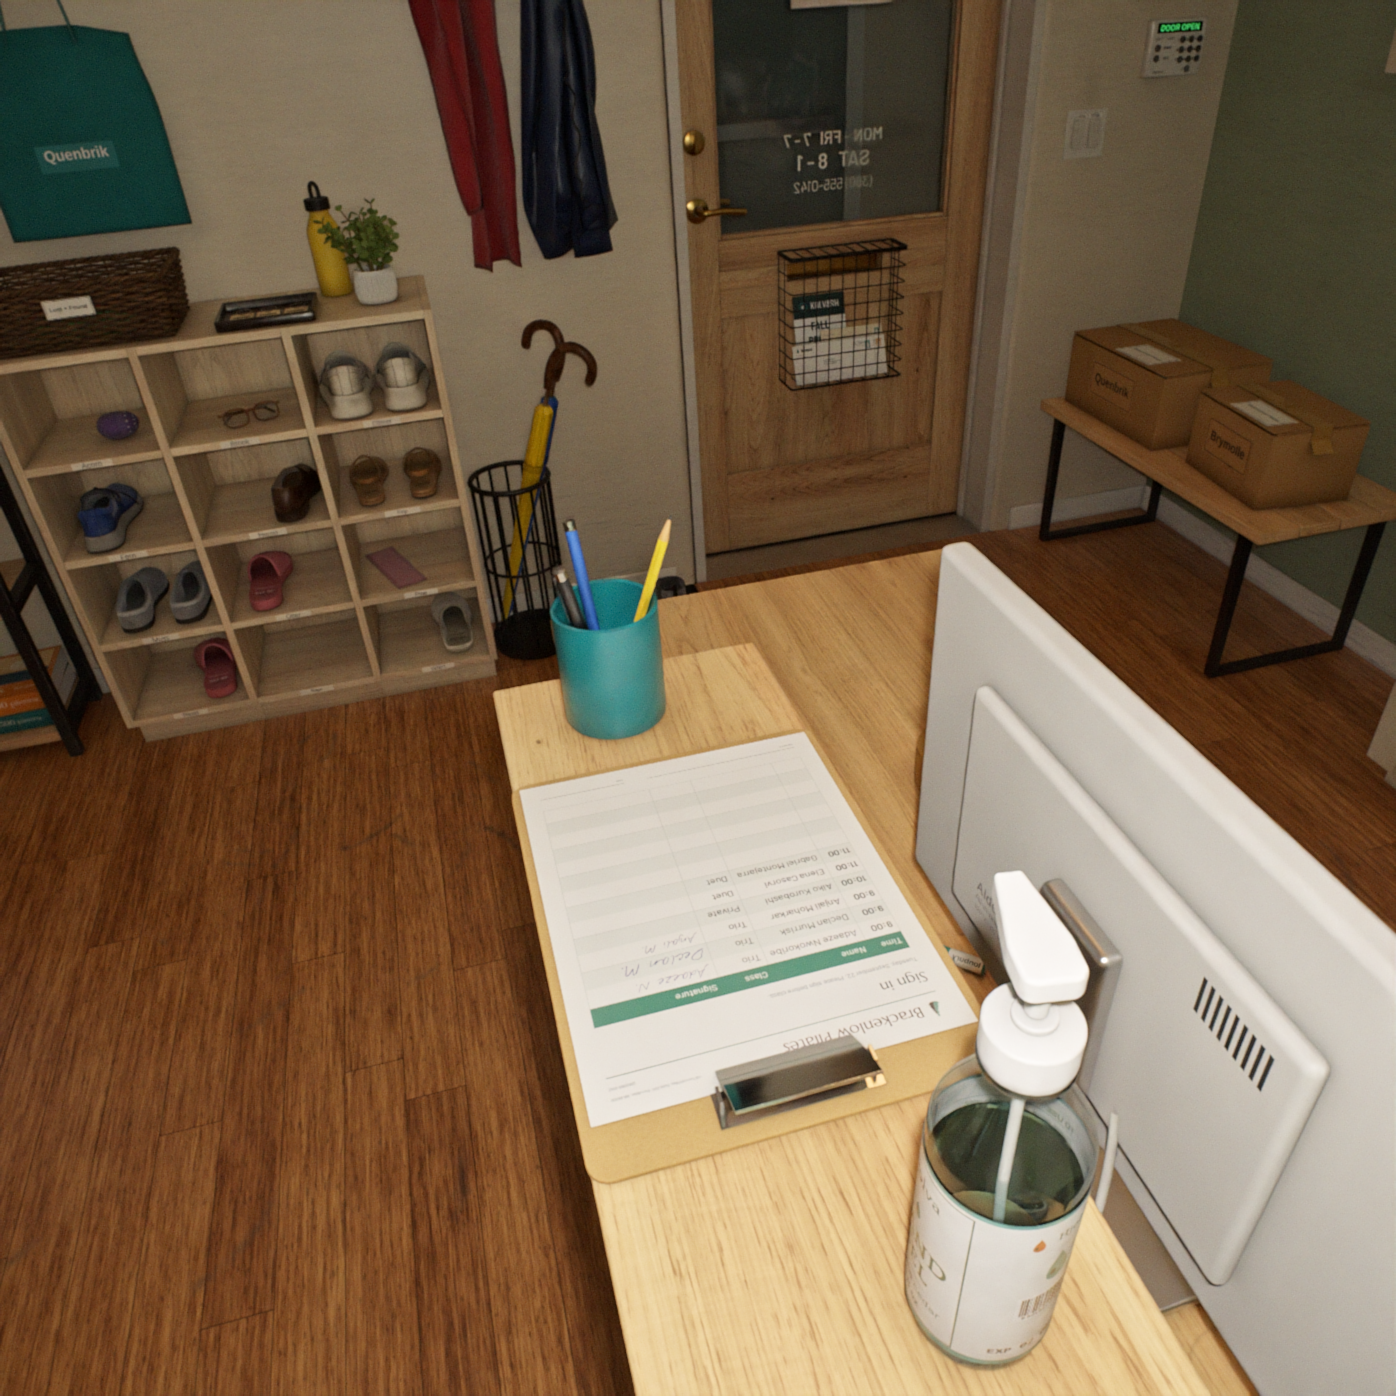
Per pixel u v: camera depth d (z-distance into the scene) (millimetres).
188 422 2350
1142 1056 589
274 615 2485
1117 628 2835
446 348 2594
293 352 2183
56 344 2090
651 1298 469
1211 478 2561
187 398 2468
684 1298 468
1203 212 2913
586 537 2974
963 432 3287
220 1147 1694
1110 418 2865
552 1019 1873
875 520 3377
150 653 2771
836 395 3118
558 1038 1839
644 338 2712
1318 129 2492
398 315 2199
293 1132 1710
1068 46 2595
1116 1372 434
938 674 794
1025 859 683
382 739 2588
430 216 2424
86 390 2404
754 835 709
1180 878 547
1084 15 2564
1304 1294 510
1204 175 2876
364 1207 1599
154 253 2255
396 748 2555
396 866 2215
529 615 2997
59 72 2048
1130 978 586
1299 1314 517
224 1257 1544
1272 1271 532
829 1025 580
